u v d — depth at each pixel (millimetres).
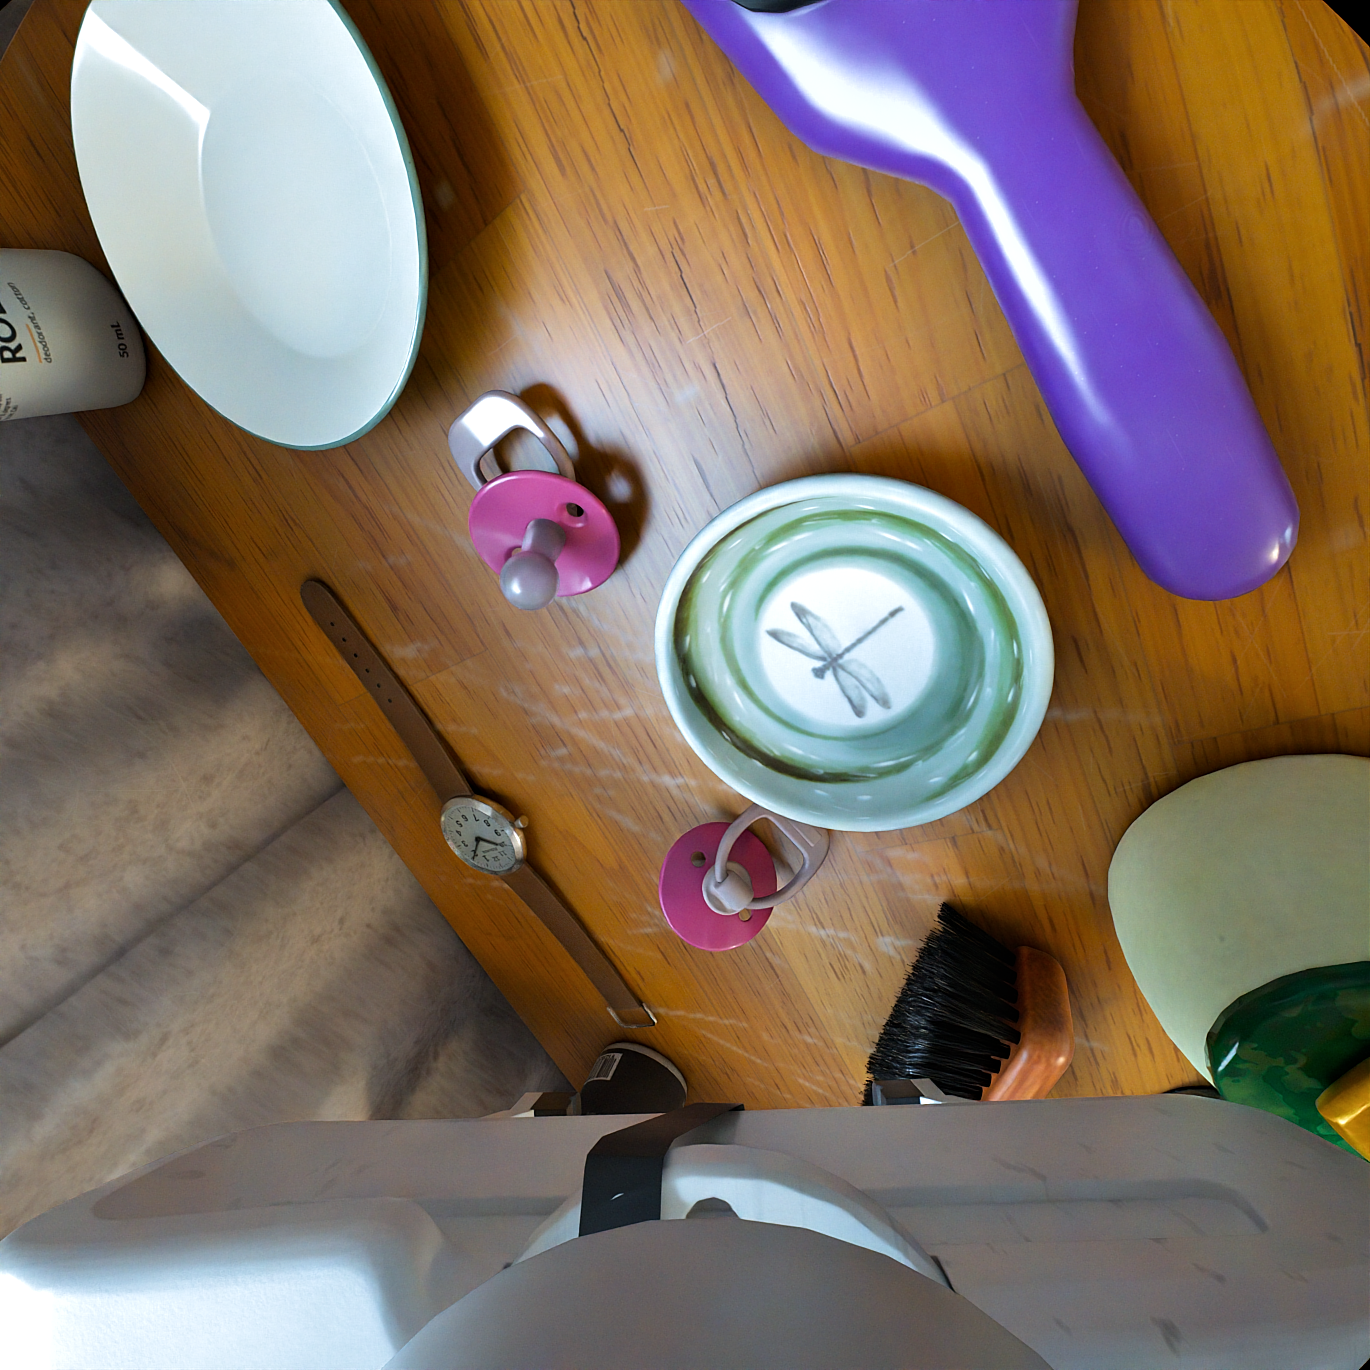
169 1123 244
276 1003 282
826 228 144
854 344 153
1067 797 186
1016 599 145
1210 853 149
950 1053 198
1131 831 176
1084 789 183
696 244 155
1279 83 111
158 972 242
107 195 180
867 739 189
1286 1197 90
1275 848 140
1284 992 127
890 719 185
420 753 271
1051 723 178
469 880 308
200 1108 252
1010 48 109
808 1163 83
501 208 166
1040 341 127
